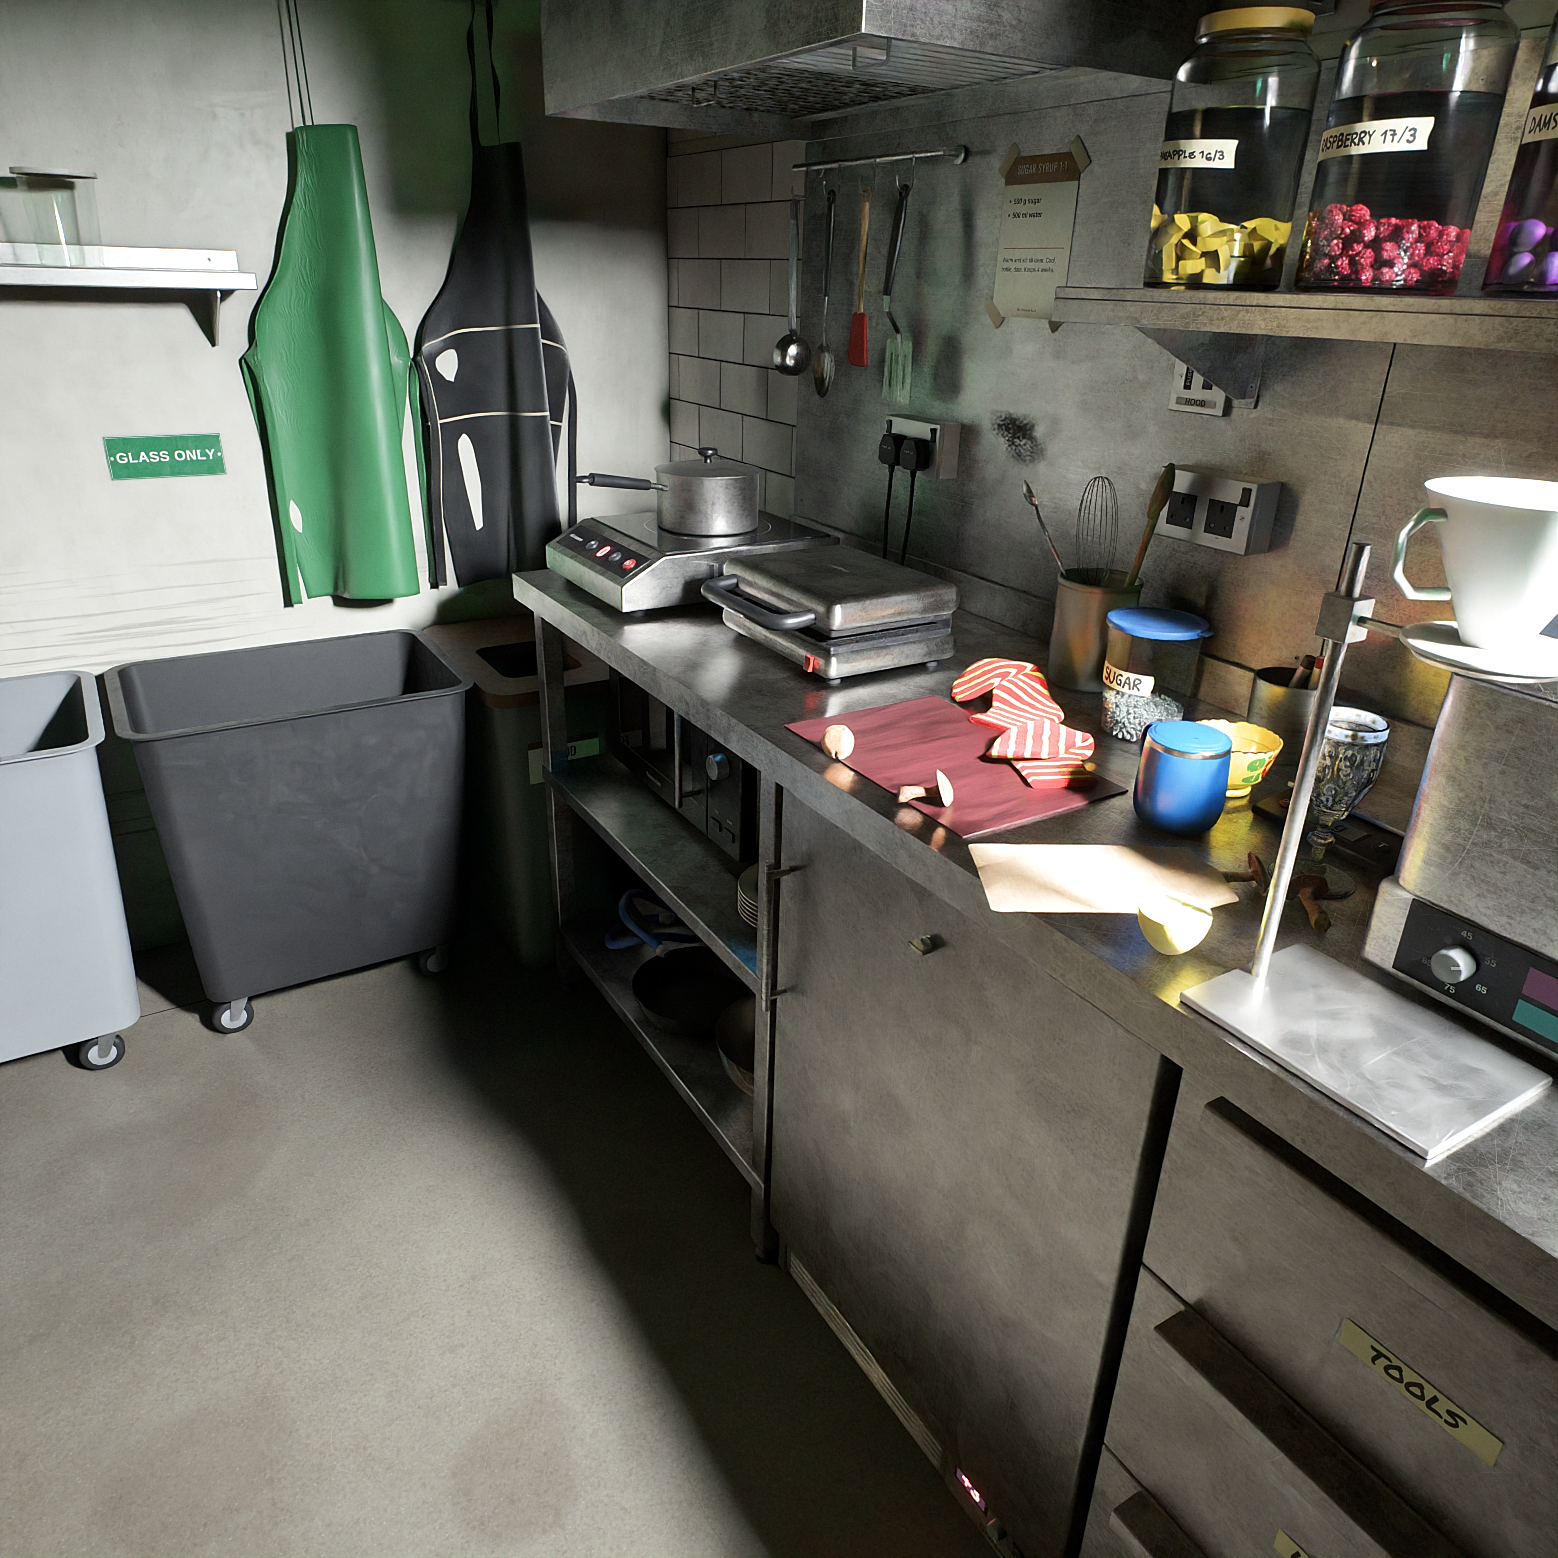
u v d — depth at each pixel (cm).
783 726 137.3
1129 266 147.6
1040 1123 106.9
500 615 264.0
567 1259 174.3
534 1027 227.1
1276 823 114.4
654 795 207.2
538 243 238.4
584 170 238.0
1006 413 171.8
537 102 228.6
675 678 152.4
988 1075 112.5
